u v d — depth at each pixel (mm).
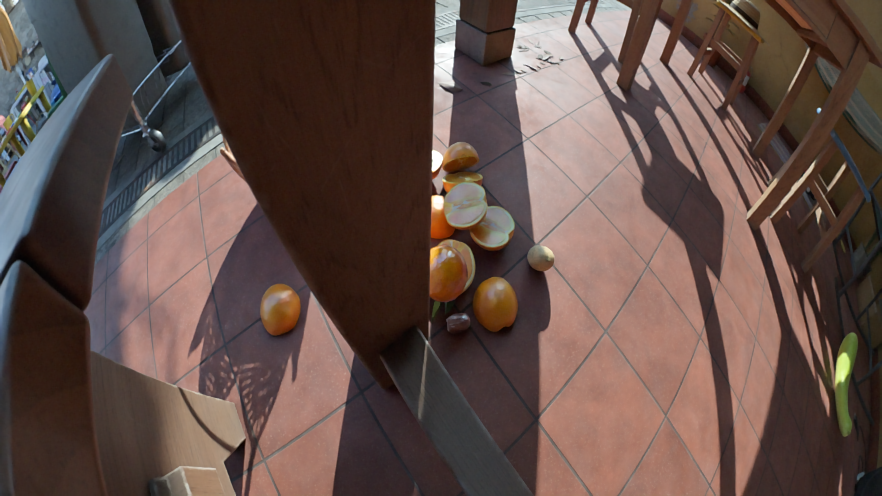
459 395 274
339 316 196
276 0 62
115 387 159
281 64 75
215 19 53
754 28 639
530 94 811
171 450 200
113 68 86
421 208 178
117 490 102
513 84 834
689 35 1505
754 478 271
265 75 74
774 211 612
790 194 521
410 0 87
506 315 461
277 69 76
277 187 103
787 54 762
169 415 227
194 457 232
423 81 117
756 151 812
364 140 118
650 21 668
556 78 874
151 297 482
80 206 53
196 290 498
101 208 68
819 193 387
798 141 926
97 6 312
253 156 88
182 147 723
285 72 78
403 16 90
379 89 106
